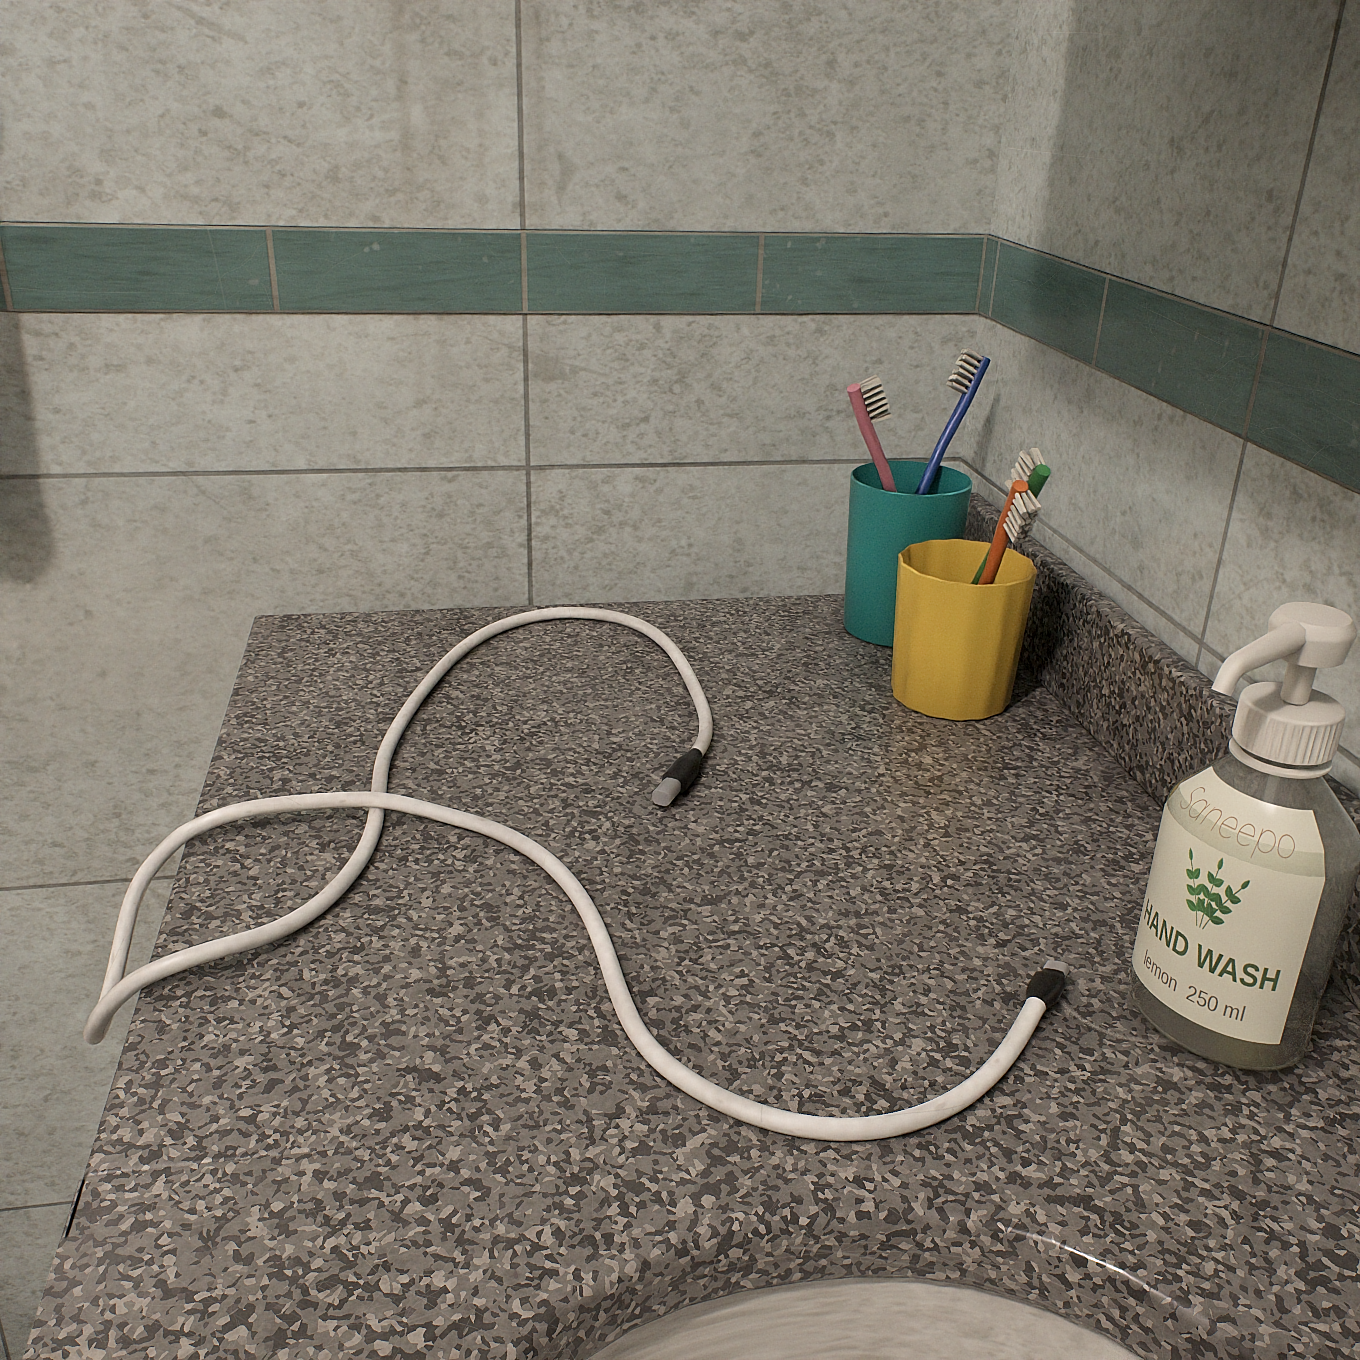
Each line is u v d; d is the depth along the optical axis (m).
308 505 0.858
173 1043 0.478
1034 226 0.794
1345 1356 0.377
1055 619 0.754
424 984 0.512
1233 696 0.613
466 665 0.779
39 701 0.883
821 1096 0.464
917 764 0.685
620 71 0.781
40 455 0.817
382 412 0.841
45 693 0.882
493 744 0.691
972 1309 0.437
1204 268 0.621
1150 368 0.669
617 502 0.894
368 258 0.799
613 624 0.842
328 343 0.818
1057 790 0.665
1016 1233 0.415
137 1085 0.459
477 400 0.848
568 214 0.810
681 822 0.626
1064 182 0.754
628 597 0.925
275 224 0.784
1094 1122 0.456
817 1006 0.507
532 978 0.517
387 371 0.831
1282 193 0.562
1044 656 0.771
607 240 0.819
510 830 0.601
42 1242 1.077
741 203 0.825
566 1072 0.470
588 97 0.784
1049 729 0.726
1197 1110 0.463
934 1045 0.489
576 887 0.561
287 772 0.658
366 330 0.818
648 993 0.511
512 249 0.811
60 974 0.974
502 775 0.662
